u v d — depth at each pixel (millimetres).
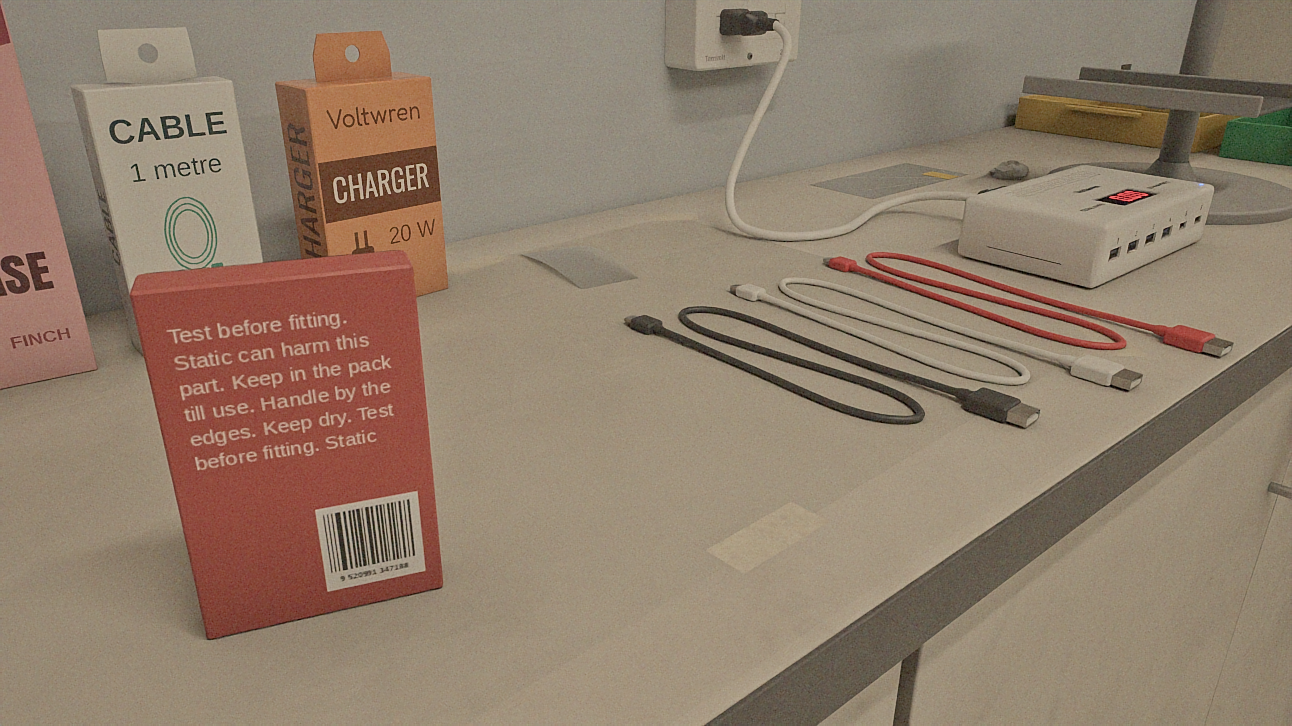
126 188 444
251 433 261
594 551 324
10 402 427
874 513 347
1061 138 1054
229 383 254
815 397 431
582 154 726
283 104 496
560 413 420
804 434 404
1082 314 541
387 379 270
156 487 361
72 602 298
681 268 615
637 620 291
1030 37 1106
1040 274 600
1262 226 717
